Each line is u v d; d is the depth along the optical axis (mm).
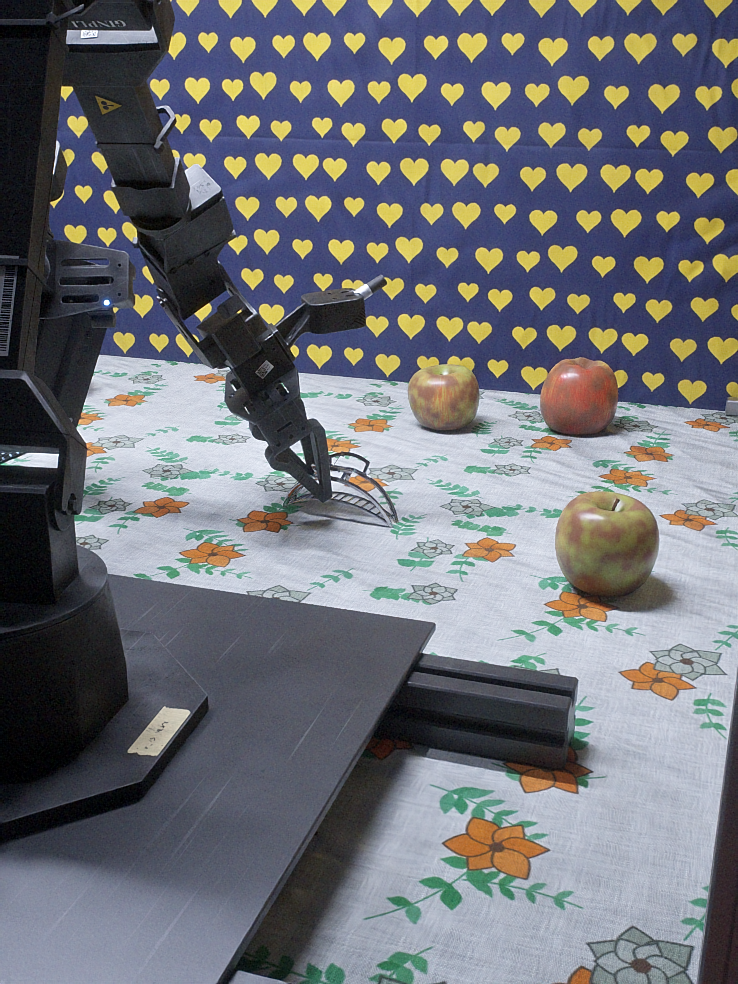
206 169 1456
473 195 1366
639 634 836
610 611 870
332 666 694
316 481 1019
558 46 1284
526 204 1350
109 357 1577
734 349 1332
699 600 889
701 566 947
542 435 1268
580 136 1308
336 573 930
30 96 601
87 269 980
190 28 1404
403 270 1421
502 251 1377
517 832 623
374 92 1362
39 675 568
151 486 1113
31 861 526
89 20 679
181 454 1201
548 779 669
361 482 1127
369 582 915
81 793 559
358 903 571
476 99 1329
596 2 1258
